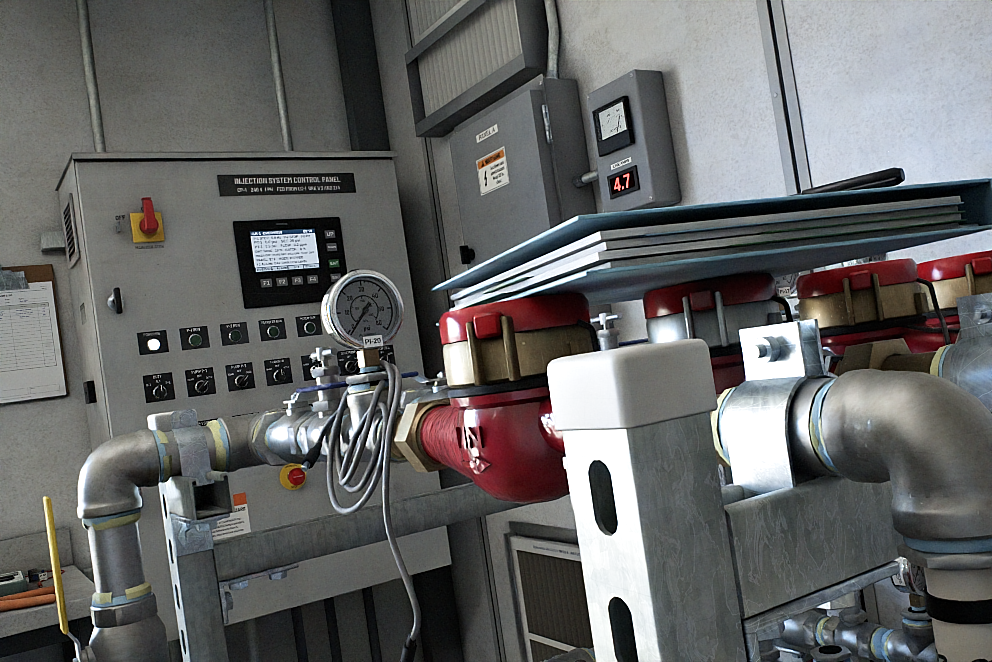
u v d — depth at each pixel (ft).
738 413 1.273
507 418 1.717
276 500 6.878
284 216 7.137
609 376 1.049
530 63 6.392
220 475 3.021
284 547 3.487
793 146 4.823
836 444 1.138
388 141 8.816
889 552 1.262
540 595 7.276
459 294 2.282
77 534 7.231
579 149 6.244
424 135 7.798
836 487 1.218
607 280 1.639
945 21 4.052
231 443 3.206
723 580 1.096
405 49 8.352
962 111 4.033
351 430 2.493
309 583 6.945
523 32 6.388
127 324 6.450
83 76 7.603
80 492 3.002
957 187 1.769
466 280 2.211
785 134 4.851
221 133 8.168
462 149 6.893
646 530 1.042
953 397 1.058
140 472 3.052
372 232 7.518
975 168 4.012
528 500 1.773
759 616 1.124
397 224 7.646
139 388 6.448
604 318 3.344
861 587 1.226
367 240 7.487
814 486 1.201
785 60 4.798
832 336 2.343
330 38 8.821
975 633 1.041
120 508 2.997
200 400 6.660
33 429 7.144
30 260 7.254
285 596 6.839
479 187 6.747
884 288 2.291
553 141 6.135
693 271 1.732
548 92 6.155
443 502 3.860
